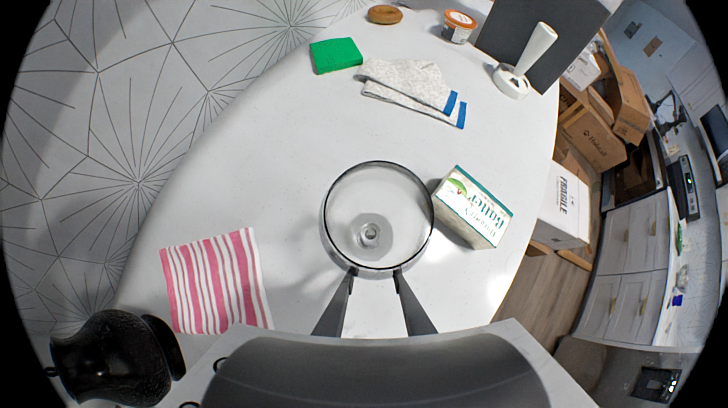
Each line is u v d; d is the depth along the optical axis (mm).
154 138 258
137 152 232
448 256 311
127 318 154
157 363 150
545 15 256
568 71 1009
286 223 319
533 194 346
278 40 383
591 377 422
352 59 400
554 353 902
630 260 691
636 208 796
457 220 280
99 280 183
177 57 214
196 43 228
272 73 414
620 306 594
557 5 212
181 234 302
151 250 285
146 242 289
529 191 348
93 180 150
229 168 343
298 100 389
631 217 831
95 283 169
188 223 309
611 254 934
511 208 336
